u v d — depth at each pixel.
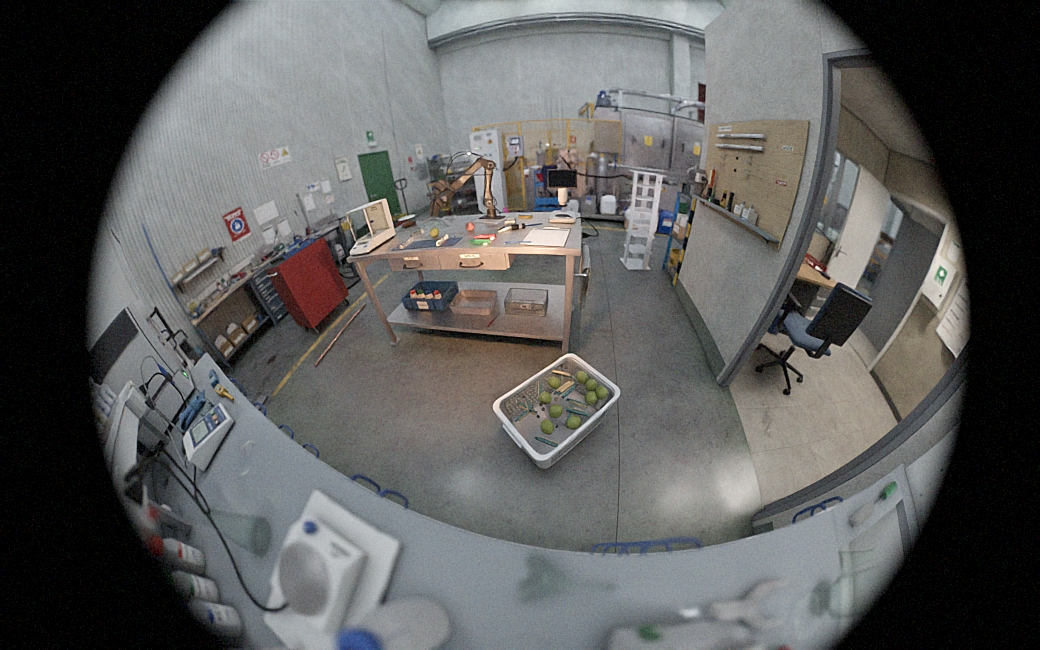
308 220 2.987
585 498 0.966
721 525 0.706
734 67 0.598
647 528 0.802
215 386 0.411
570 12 2.899
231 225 1.571
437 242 1.202
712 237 1.486
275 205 2.240
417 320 1.754
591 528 0.849
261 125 1.376
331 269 2.135
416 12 2.653
